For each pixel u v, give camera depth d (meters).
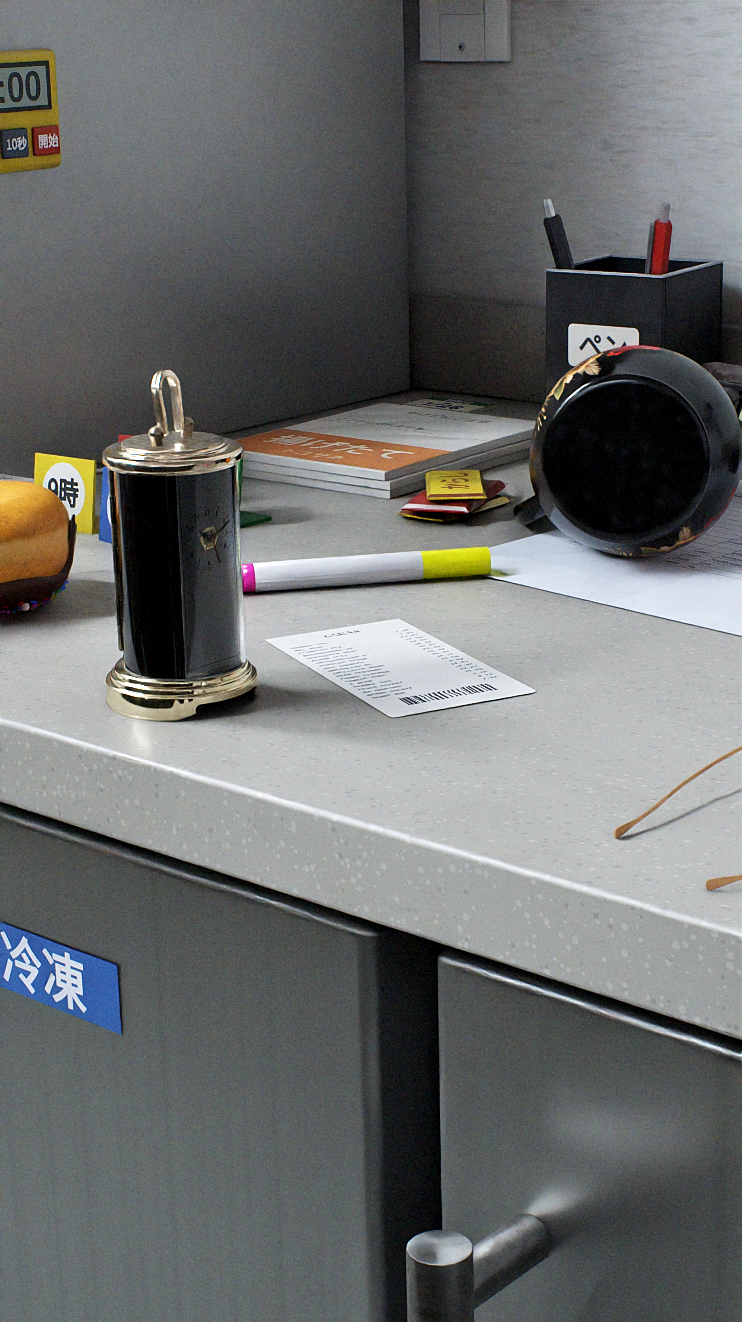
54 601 1.012
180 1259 0.908
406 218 1.462
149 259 1.296
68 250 1.248
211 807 0.786
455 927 0.723
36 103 1.194
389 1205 0.831
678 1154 0.724
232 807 0.779
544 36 1.386
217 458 0.825
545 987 0.747
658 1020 0.720
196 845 0.796
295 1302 0.867
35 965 0.924
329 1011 0.816
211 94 1.311
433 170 1.466
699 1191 0.722
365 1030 0.807
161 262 1.303
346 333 1.436
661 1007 0.675
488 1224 0.788
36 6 1.202
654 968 0.674
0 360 1.225
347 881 0.751
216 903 0.842
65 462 1.137
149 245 1.294
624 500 1.014
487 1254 0.751
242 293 1.358
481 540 1.100
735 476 1.030
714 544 1.078
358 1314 0.845
